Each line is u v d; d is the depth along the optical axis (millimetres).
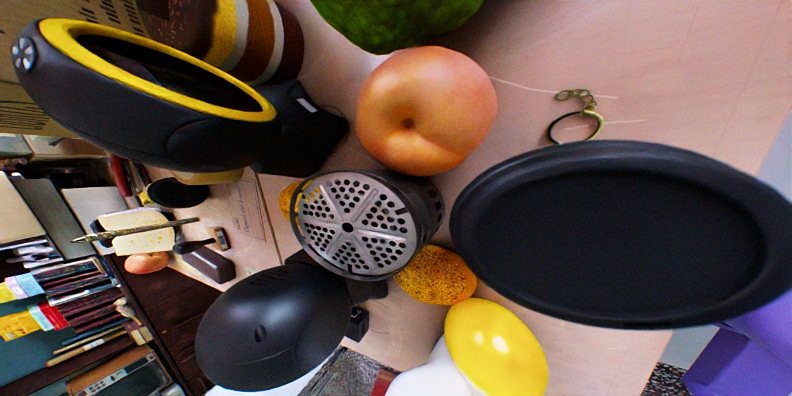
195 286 1910
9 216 427
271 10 147
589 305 50
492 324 136
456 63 77
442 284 153
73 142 486
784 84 85
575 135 118
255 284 144
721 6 85
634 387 148
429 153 94
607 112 109
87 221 540
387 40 108
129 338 1745
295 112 167
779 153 188
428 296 162
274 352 111
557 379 172
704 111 95
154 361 1730
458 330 142
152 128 92
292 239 277
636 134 107
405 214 106
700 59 91
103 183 641
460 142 91
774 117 88
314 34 168
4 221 423
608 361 150
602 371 154
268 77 177
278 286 135
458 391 140
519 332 134
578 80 110
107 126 88
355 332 237
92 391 1458
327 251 144
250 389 112
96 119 85
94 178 673
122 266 1512
